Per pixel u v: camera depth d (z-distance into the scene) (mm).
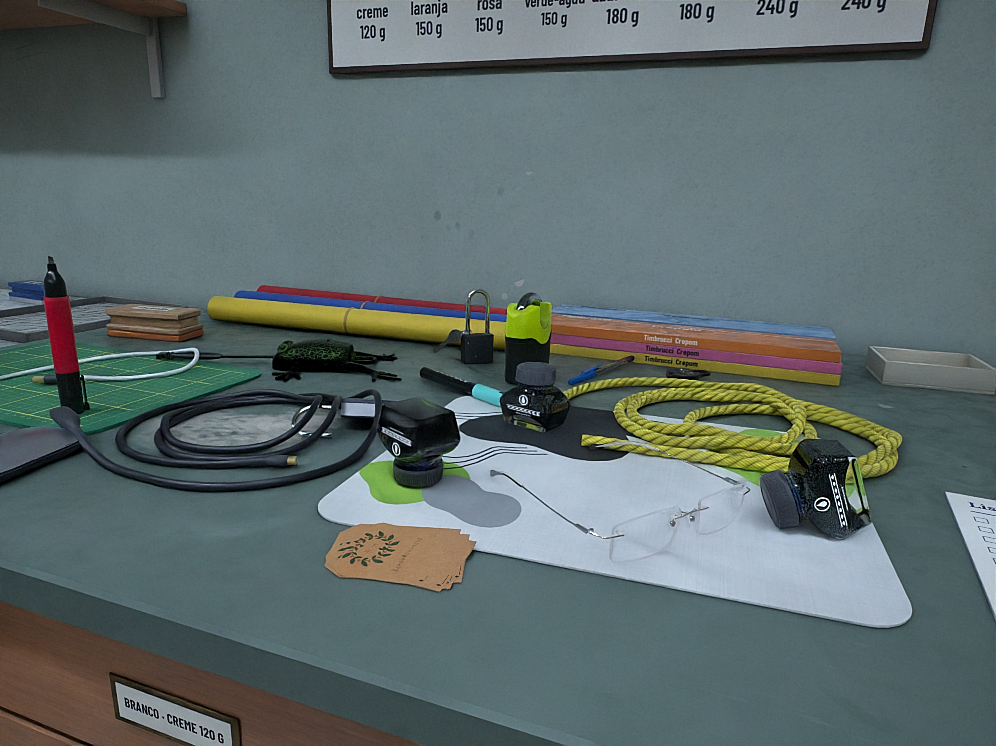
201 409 633
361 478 500
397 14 1099
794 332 902
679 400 724
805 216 967
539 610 350
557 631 334
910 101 890
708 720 280
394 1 1095
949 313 931
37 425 585
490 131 1102
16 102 1462
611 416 658
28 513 437
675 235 1037
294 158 1247
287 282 1319
